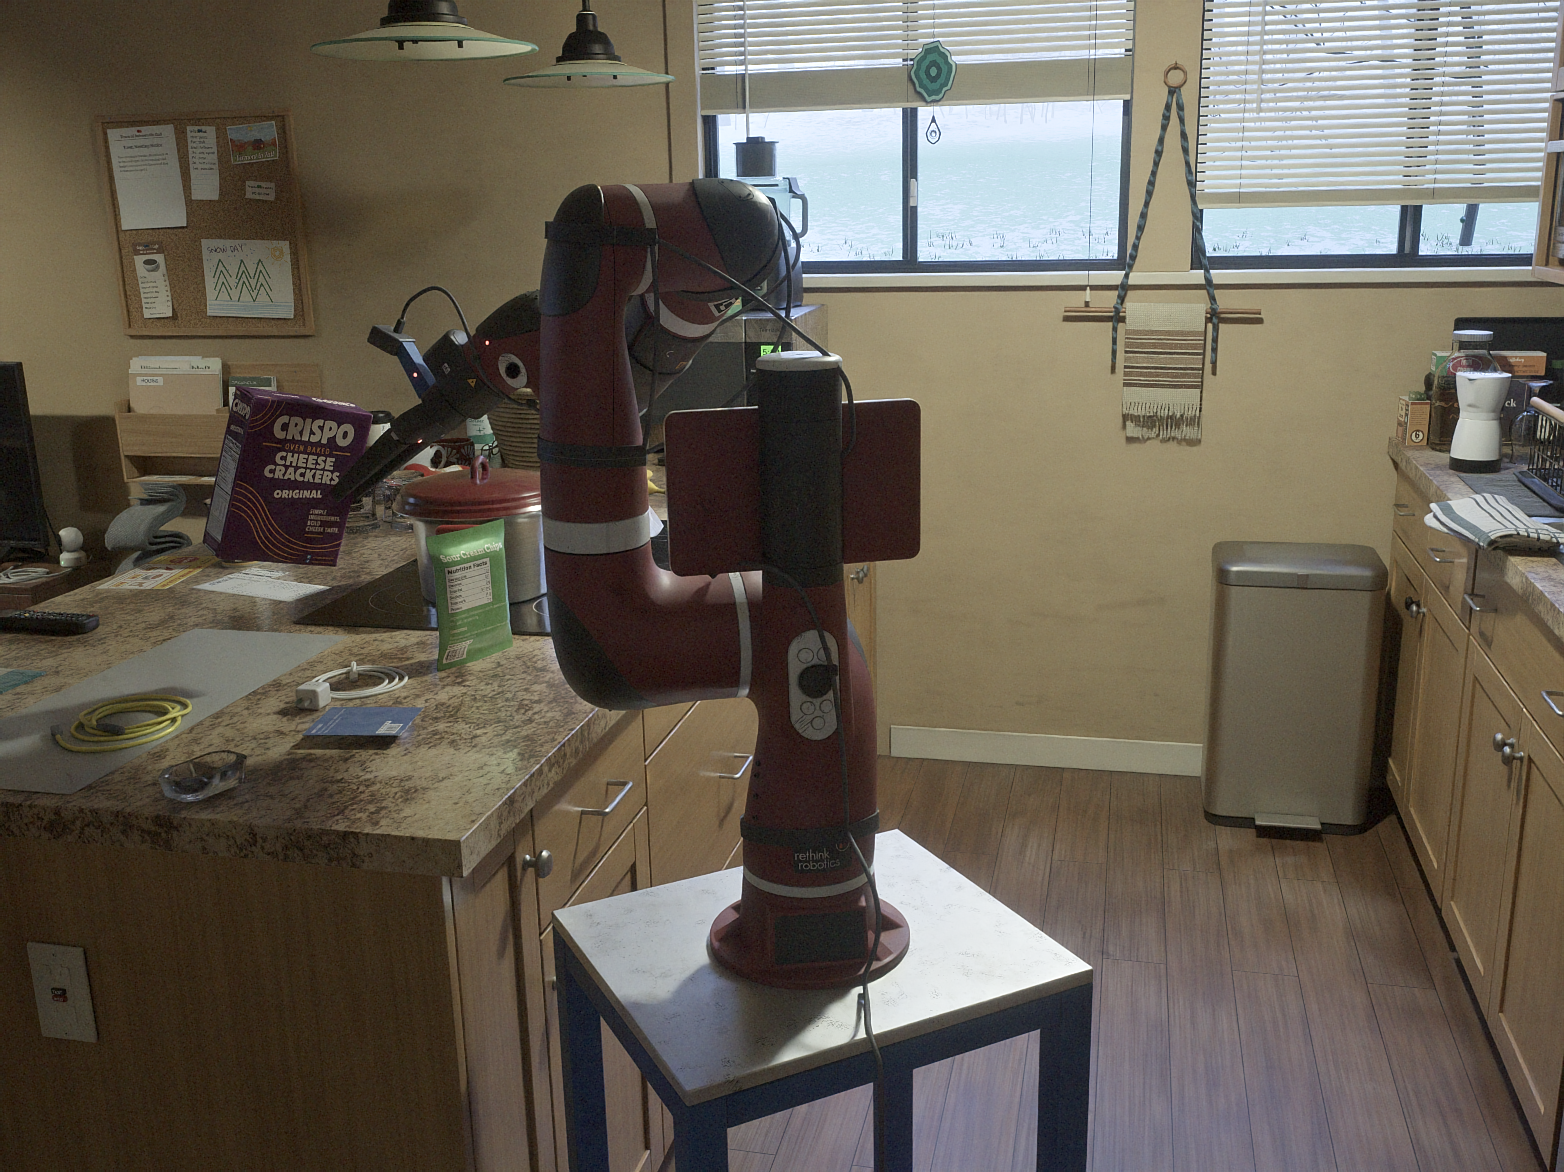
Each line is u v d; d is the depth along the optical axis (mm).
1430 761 3135
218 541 1829
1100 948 3051
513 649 2064
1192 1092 2560
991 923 1567
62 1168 1690
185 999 1584
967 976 1462
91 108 4192
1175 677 3880
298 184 4094
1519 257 3487
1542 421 2905
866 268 3851
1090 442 3776
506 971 1653
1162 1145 2421
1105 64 3528
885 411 1439
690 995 1440
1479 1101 2516
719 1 3704
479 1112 1579
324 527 1903
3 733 1775
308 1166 1603
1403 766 3392
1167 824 3634
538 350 1762
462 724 1773
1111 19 3504
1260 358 3628
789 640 1420
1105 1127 2471
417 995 1511
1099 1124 2479
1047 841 3556
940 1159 2399
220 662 2031
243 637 2147
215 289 4236
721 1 3703
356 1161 1586
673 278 1407
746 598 1477
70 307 4372
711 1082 1298
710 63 3749
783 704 1436
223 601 2351
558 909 1782
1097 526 3827
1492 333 3297
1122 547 3825
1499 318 3460
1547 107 3342
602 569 1424
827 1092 1358
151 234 4239
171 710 1818
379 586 2400
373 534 2801
